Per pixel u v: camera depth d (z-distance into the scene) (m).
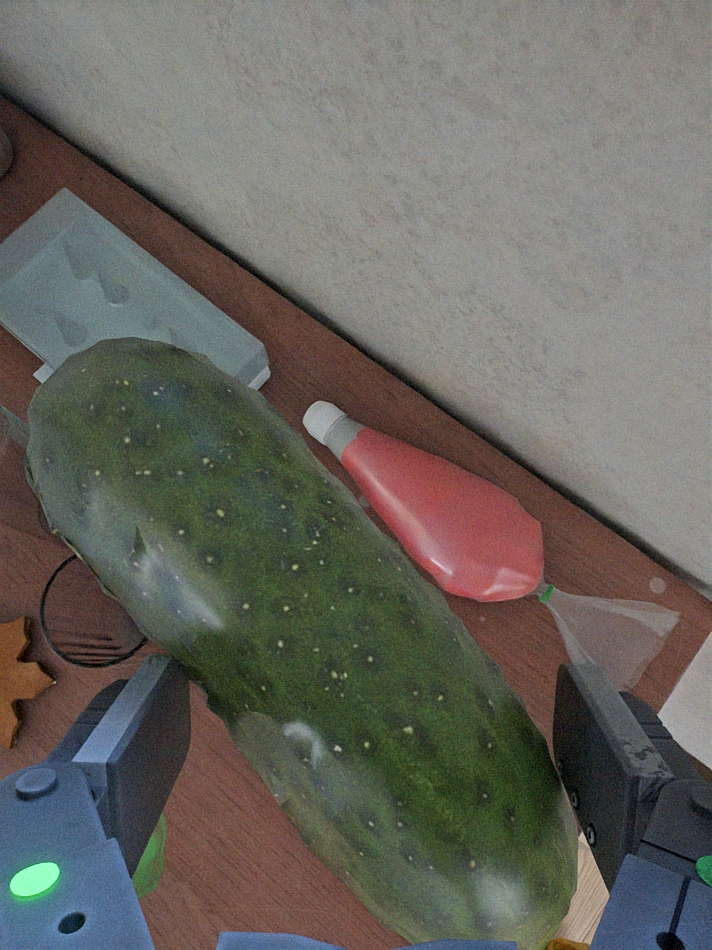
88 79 0.471
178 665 0.128
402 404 0.501
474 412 0.493
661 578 0.463
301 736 0.112
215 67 0.357
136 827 0.106
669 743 0.110
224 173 0.449
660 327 0.293
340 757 0.110
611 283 0.291
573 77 0.224
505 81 0.243
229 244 0.545
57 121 0.579
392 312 0.450
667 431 0.352
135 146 0.511
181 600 0.118
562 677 0.129
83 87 0.488
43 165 0.564
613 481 0.436
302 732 0.112
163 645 0.128
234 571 0.113
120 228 0.546
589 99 0.227
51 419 0.122
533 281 0.325
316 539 0.116
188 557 0.114
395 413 0.499
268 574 0.113
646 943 0.063
